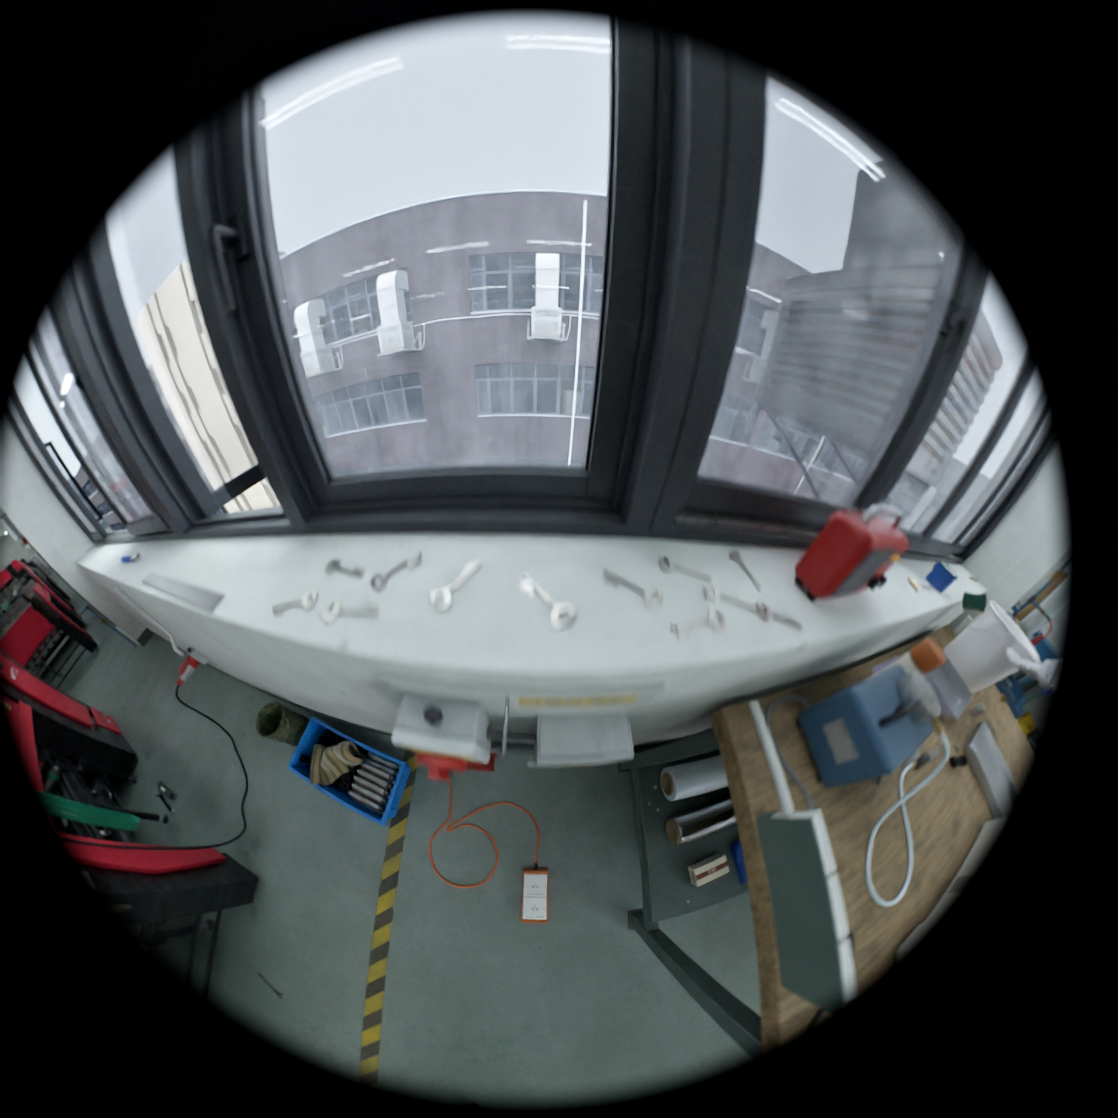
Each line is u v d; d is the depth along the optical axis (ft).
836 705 0.710
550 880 1.765
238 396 0.705
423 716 0.828
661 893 1.263
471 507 1.330
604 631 0.898
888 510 0.580
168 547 1.315
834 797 0.565
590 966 0.912
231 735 2.387
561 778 2.764
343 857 1.665
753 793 0.749
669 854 1.568
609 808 2.413
